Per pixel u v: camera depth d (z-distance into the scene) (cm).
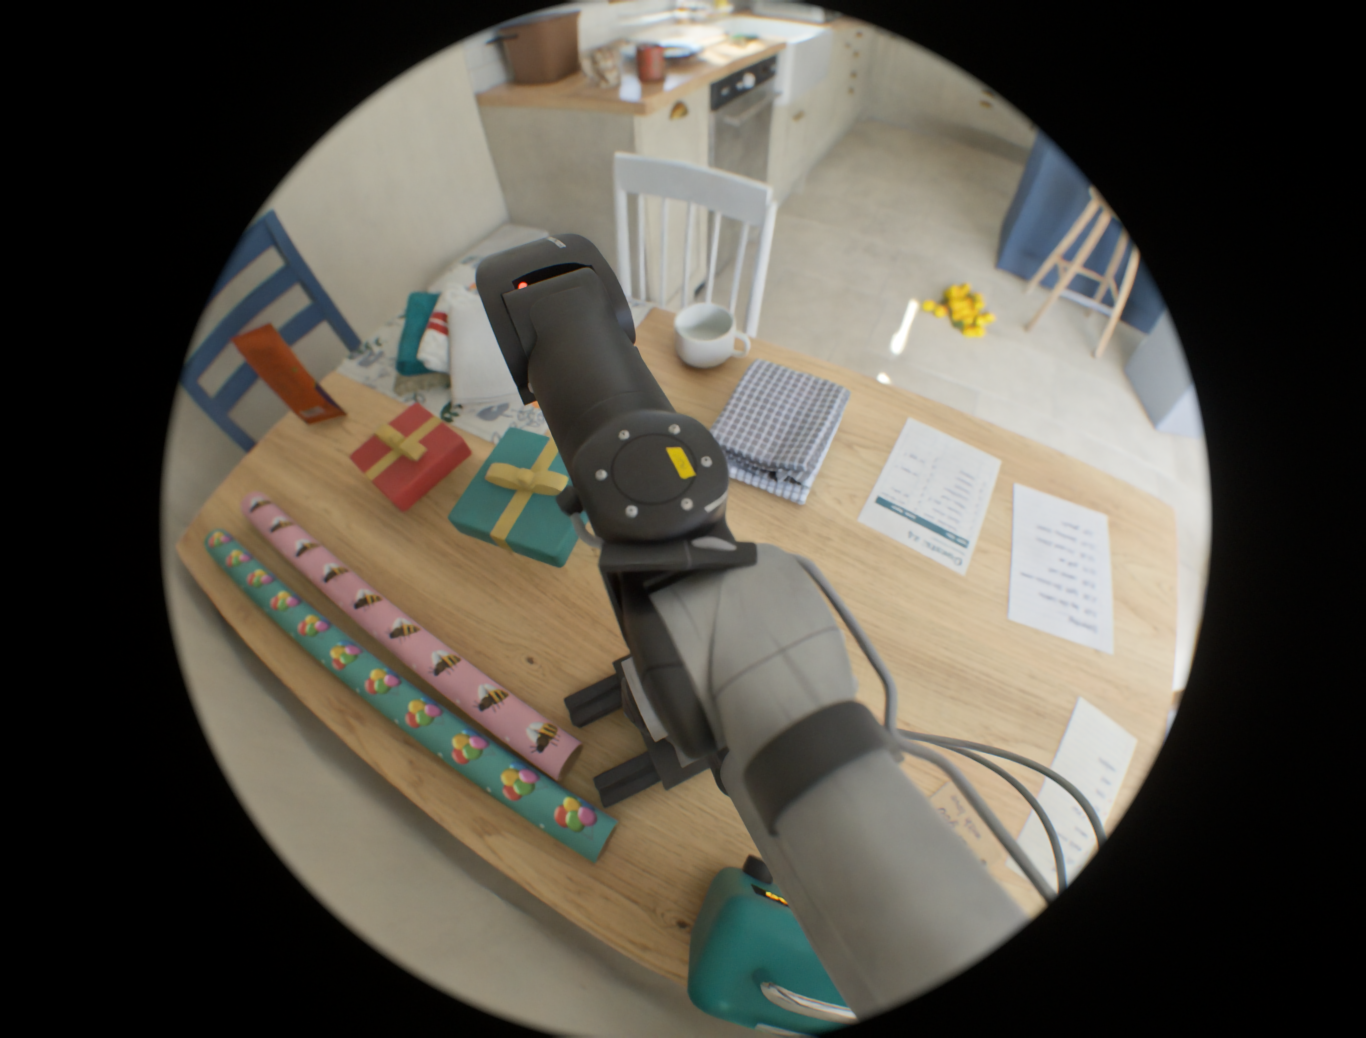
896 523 58.3
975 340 188.1
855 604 53.2
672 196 93.4
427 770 45.1
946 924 8.0
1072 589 52.9
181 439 87.3
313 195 93.3
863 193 256.5
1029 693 47.2
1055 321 196.3
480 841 41.8
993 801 42.1
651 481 18.2
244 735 36.3
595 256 28.0
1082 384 175.3
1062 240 187.8
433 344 68.0
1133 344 190.5
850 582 54.6
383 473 55.2
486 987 25.5
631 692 33.6
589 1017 28.1
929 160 287.4
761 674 14.3
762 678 14.2
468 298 73.2
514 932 36.1
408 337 69.5
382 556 57.8
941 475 61.8
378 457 56.5
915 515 58.8
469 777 42.3
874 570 55.3
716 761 25.3
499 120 122.1
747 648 15.0
